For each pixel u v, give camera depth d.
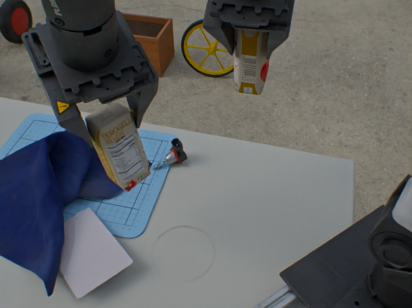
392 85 2.098
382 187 1.620
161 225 0.599
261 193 0.641
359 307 0.474
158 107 1.973
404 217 0.376
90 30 0.331
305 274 0.515
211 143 0.720
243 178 0.663
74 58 0.353
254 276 0.542
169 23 2.108
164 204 0.626
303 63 2.239
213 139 0.727
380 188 1.617
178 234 0.588
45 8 0.311
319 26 2.529
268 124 1.885
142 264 0.555
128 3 2.753
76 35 0.325
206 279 0.539
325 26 2.529
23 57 2.289
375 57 2.283
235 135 1.833
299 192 0.642
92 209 0.615
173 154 0.668
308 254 0.535
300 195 0.638
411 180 0.397
